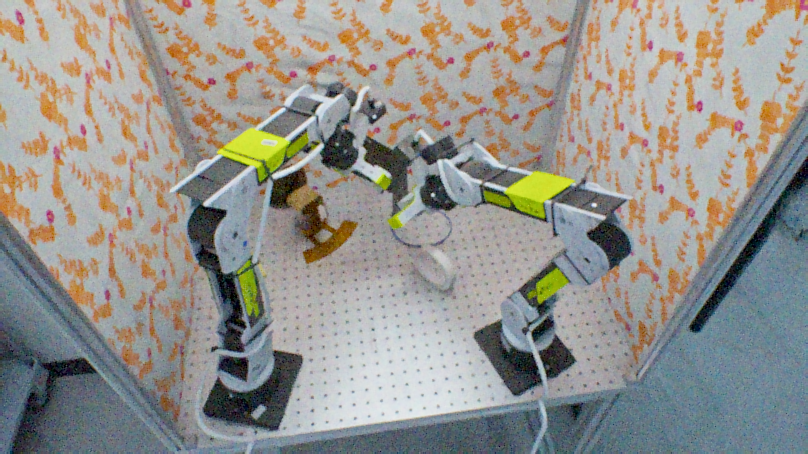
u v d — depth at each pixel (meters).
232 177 0.737
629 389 1.042
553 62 1.197
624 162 1.017
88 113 0.781
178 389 1.011
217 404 0.996
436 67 1.165
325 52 1.103
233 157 0.765
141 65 1.010
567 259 0.782
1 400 1.767
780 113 0.639
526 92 1.246
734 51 0.702
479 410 1.012
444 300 1.157
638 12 0.913
